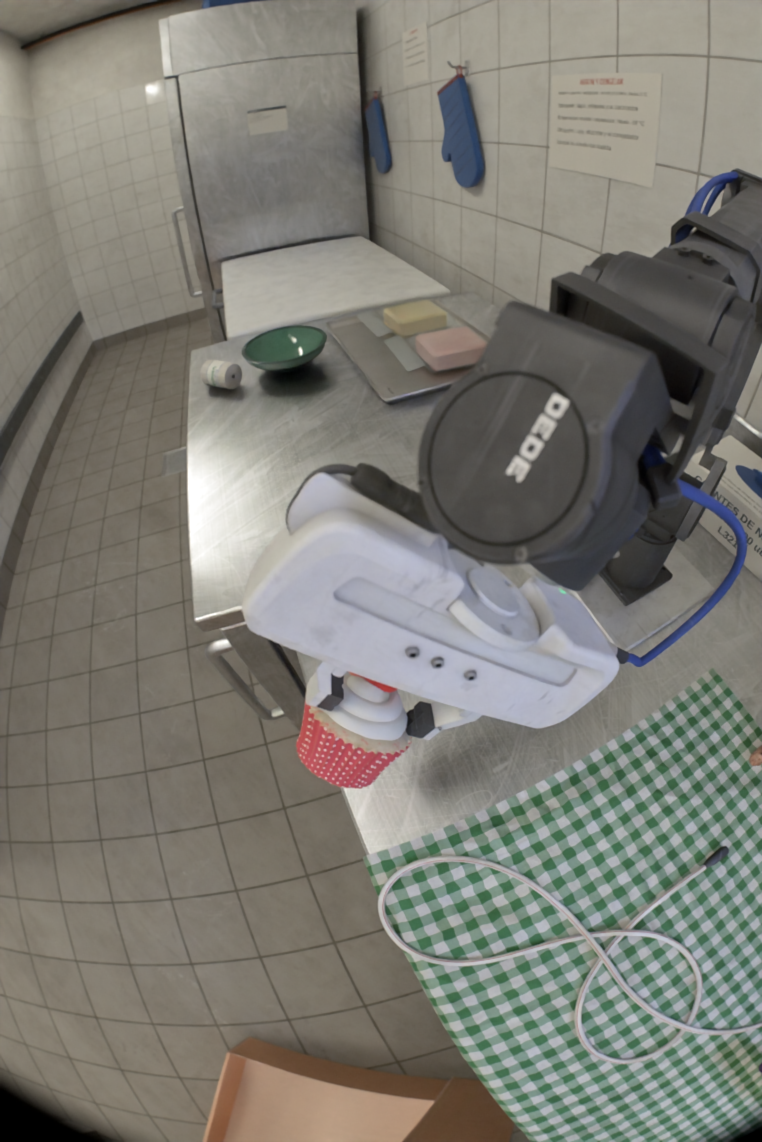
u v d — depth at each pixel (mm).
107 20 1716
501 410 125
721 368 128
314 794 989
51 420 2255
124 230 2846
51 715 1063
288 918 712
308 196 1723
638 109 563
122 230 2838
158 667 1259
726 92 408
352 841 891
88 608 1413
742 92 385
